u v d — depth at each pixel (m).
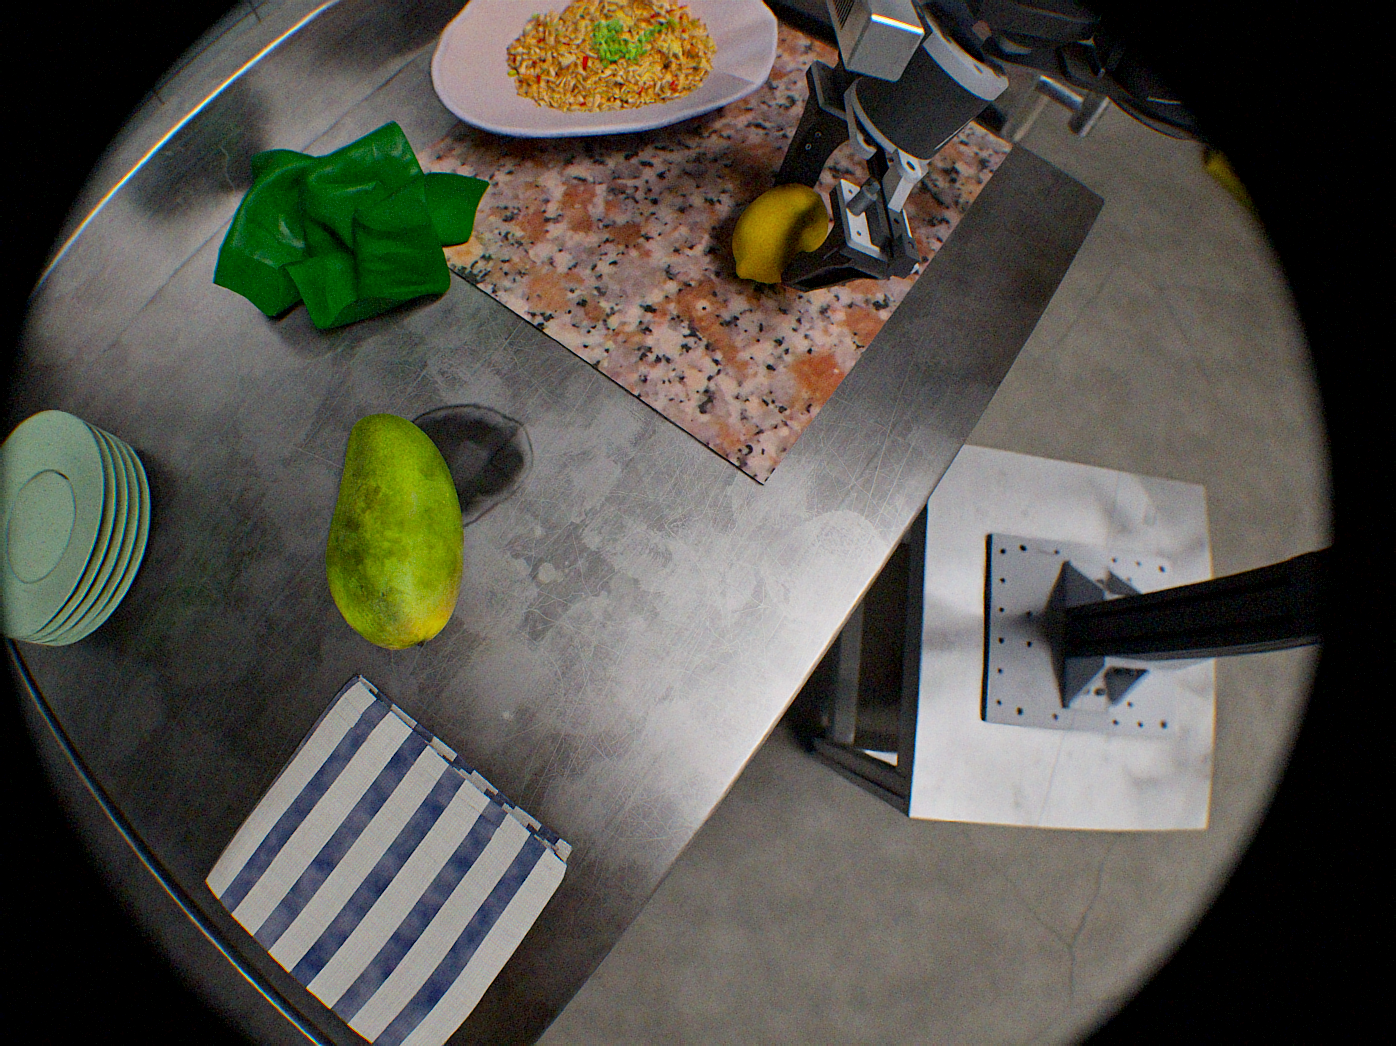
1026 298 0.390
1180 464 1.202
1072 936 0.966
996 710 0.622
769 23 0.394
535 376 0.376
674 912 0.997
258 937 0.281
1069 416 1.231
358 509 0.296
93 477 0.306
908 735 0.650
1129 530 0.683
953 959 0.966
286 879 0.292
